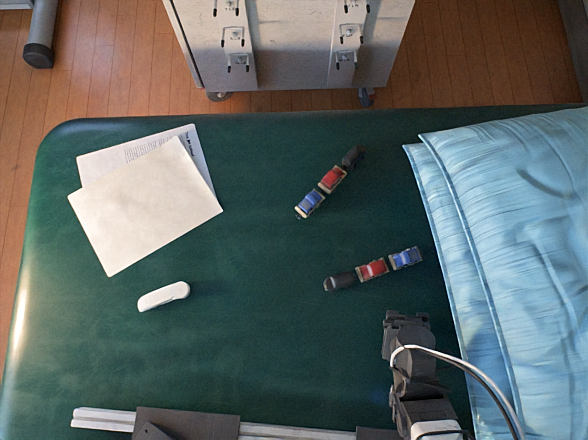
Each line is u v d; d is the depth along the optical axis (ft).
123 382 2.817
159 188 3.192
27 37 5.538
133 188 3.188
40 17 5.280
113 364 2.854
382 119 3.362
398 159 3.263
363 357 2.863
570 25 5.539
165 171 3.230
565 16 5.617
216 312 2.945
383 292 2.984
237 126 3.345
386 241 3.085
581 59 5.354
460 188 2.211
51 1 5.414
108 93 5.310
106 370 2.842
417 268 3.032
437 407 2.026
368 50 4.226
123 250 3.058
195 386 2.813
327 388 2.807
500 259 2.010
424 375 2.083
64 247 3.065
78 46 5.502
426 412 2.006
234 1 3.455
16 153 5.079
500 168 2.063
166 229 3.104
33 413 2.761
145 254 3.052
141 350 2.873
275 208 3.154
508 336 2.004
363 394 2.797
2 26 5.585
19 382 2.815
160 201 3.163
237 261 3.046
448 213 2.411
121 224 3.109
